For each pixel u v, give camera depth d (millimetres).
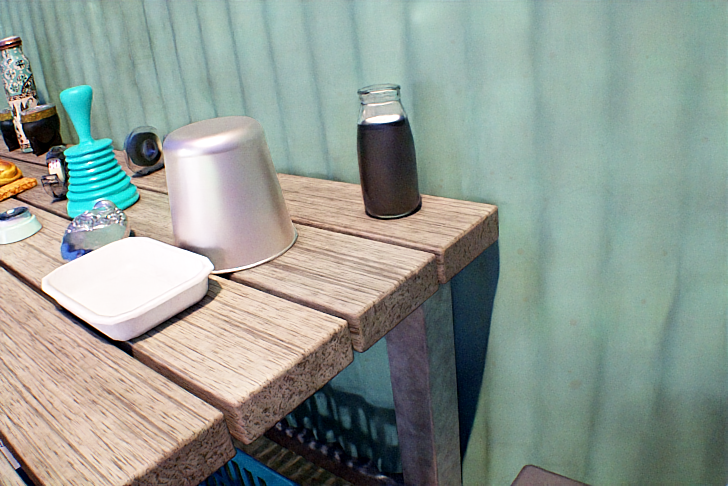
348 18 687
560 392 685
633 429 646
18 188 921
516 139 609
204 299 504
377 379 904
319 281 511
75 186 743
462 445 838
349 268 527
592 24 516
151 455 326
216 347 431
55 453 330
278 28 750
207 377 397
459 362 778
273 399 394
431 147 668
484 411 789
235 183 531
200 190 527
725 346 539
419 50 627
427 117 655
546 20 527
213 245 541
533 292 669
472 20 579
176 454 333
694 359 556
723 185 481
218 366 408
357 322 458
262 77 817
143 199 795
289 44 755
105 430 350
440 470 731
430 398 677
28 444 339
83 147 740
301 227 630
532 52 560
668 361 580
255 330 448
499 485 814
